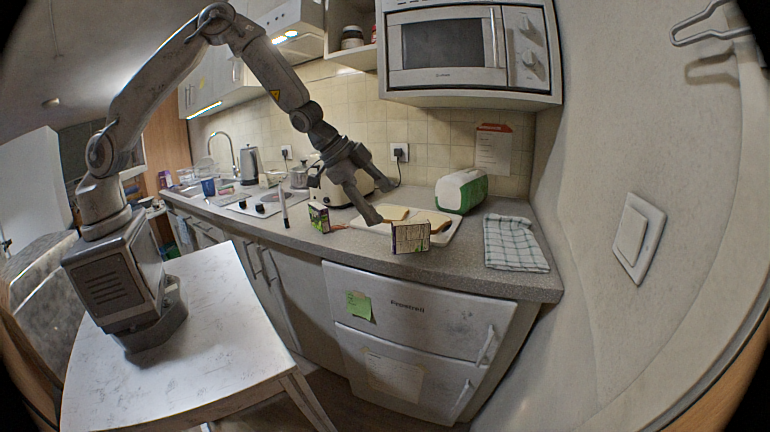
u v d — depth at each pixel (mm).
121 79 1547
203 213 879
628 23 110
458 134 901
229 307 385
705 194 55
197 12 1150
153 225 1839
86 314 210
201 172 1505
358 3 745
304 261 676
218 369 246
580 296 276
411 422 749
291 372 280
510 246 508
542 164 654
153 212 1342
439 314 490
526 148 798
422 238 515
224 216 775
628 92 160
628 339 124
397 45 548
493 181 900
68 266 122
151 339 235
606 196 243
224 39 263
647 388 58
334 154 384
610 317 174
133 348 203
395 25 529
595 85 251
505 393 478
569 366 228
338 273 582
